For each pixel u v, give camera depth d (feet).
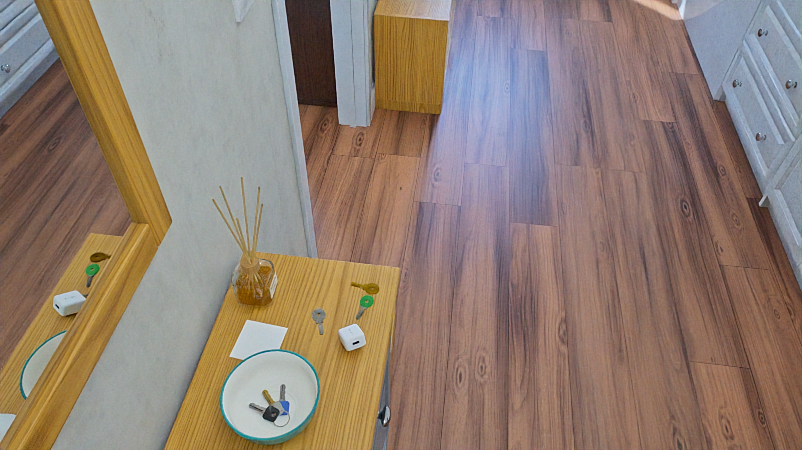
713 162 8.549
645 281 7.068
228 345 3.377
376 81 8.930
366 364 3.309
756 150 8.088
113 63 2.299
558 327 6.611
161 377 2.998
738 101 8.795
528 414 5.914
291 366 3.158
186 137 2.992
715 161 8.564
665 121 9.184
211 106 3.255
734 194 8.106
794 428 5.861
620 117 9.234
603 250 7.386
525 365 6.284
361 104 8.686
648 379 6.197
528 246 7.410
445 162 8.453
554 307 6.793
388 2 8.400
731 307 6.833
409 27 8.229
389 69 8.752
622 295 6.923
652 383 6.166
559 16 11.354
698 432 5.817
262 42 3.964
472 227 7.612
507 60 10.281
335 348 3.375
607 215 7.796
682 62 10.329
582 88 9.748
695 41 10.606
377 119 9.099
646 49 10.599
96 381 2.416
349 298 3.611
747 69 8.610
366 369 3.288
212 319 3.600
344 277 3.718
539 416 5.902
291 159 4.983
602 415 5.920
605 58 10.376
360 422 3.081
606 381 6.173
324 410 3.123
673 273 7.157
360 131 8.895
